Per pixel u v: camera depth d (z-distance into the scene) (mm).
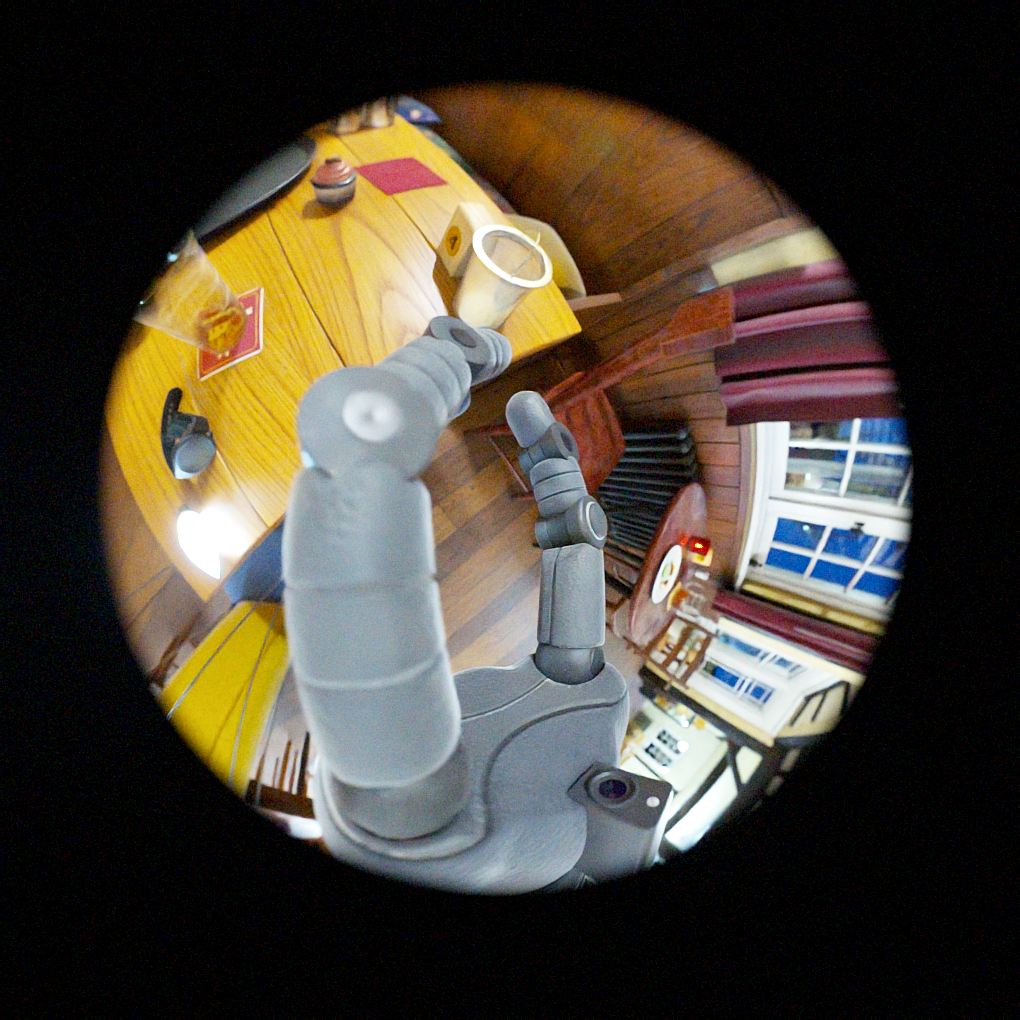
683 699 1920
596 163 195
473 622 1111
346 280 147
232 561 127
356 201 112
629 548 1396
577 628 67
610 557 1352
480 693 51
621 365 261
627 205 266
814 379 167
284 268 106
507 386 1033
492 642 1190
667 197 185
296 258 109
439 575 995
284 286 114
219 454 115
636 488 971
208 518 111
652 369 655
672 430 667
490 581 1126
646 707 4205
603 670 60
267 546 501
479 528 1060
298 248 105
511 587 1193
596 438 723
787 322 167
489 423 1017
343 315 157
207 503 110
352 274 148
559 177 284
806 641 327
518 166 296
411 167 117
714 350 427
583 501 91
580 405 674
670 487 828
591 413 700
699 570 913
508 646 1253
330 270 134
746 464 519
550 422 101
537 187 348
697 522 664
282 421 149
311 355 151
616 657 2099
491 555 1109
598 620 69
